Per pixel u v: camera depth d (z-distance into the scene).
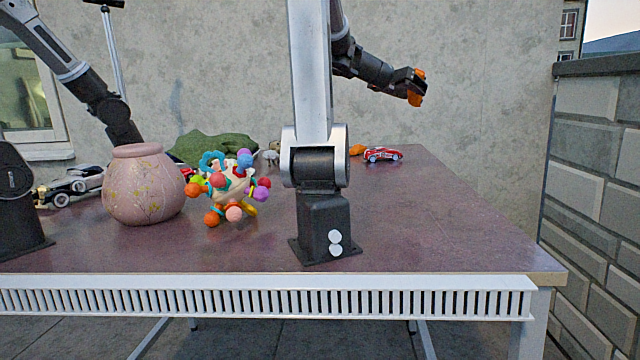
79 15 1.413
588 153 1.177
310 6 0.412
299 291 0.411
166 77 1.454
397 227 0.554
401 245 0.491
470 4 1.300
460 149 1.447
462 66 1.360
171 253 0.508
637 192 0.991
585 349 1.245
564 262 1.339
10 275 0.475
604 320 1.130
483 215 0.583
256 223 0.605
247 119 1.477
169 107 1.488
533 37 1.314
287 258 0.472
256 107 1.461
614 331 1.086
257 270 0.445
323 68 0.427
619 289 1.060
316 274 0.433
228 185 0.570
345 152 0.445
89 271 0.468
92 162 1.582
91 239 0.577
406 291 0.394
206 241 0.542
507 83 1.365
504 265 0.423
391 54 1.367
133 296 0.432
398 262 0.444
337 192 0.467
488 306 0.393
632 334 1.028
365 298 0.402
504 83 1.365
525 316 0.389
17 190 0.515
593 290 1.174
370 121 1.442
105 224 0.643
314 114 0.442
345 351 1.431
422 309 0.402
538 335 0.438
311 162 0.449
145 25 1.404
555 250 1.408
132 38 1.422
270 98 1.447
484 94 1.382
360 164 1.020
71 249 0.542
